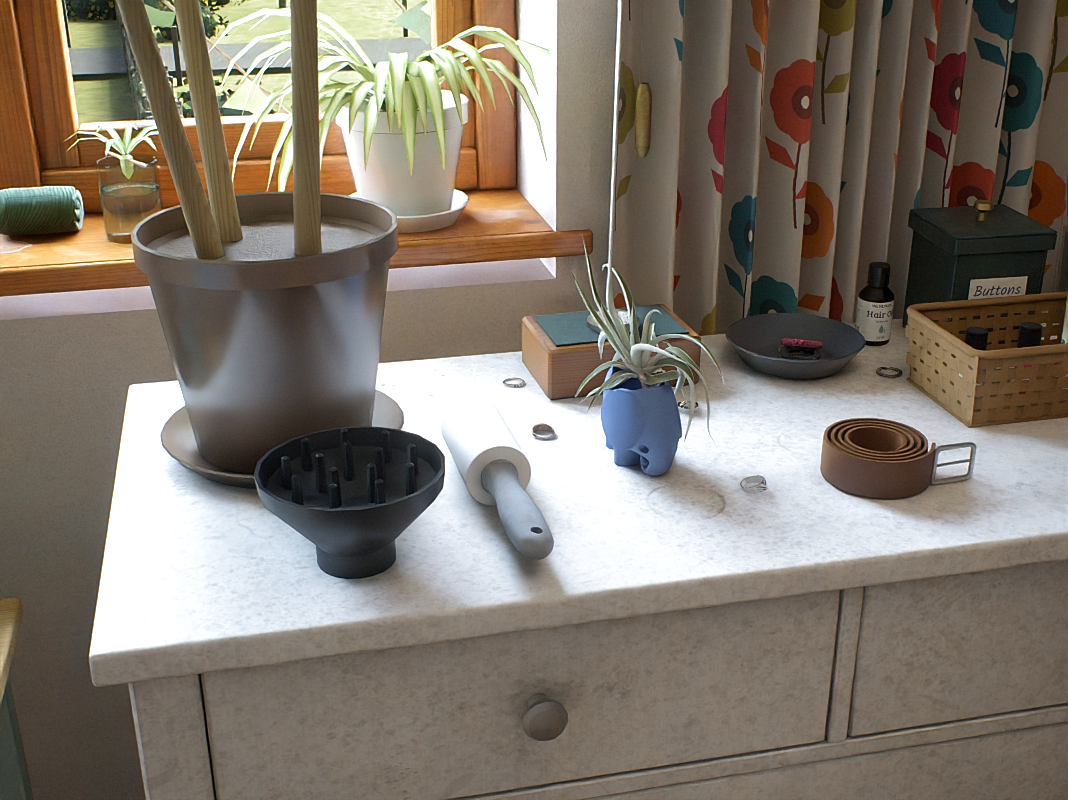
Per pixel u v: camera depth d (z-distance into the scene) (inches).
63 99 56.23
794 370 48.17
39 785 60.00
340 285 38.71
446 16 58.48
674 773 39.01
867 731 40.16
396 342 55.42
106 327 52.38
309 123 38.70
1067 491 40.50
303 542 37.73
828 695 39.25
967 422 45.00
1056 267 57.00
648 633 36.81
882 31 52.06
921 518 38.93
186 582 35.72
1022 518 38.91
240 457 40.91
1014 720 41.34
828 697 39.30
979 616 39.35
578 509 39.53
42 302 53.28
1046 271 57.39
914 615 38.76
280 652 33.64
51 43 55.25
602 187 54.78
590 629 36.31
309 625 33.74
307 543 37.68
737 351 49.48
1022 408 45.13
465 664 35.82
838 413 46.07
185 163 38.76
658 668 37.38
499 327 56.22
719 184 51.20
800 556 36.89
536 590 35.27
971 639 39.64
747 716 38.83
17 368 52.22
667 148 50.44
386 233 39.75
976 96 53.58
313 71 38.18
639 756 38.50
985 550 37.60
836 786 40.78
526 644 36.02
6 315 51.83
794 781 40.29
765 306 55.35
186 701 34.15
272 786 35.97
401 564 36.57
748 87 50.96
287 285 37.52
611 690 37.31
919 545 37.44
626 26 50.47
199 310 38.30
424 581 35.72
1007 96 54.14
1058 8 53.75
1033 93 52.84
